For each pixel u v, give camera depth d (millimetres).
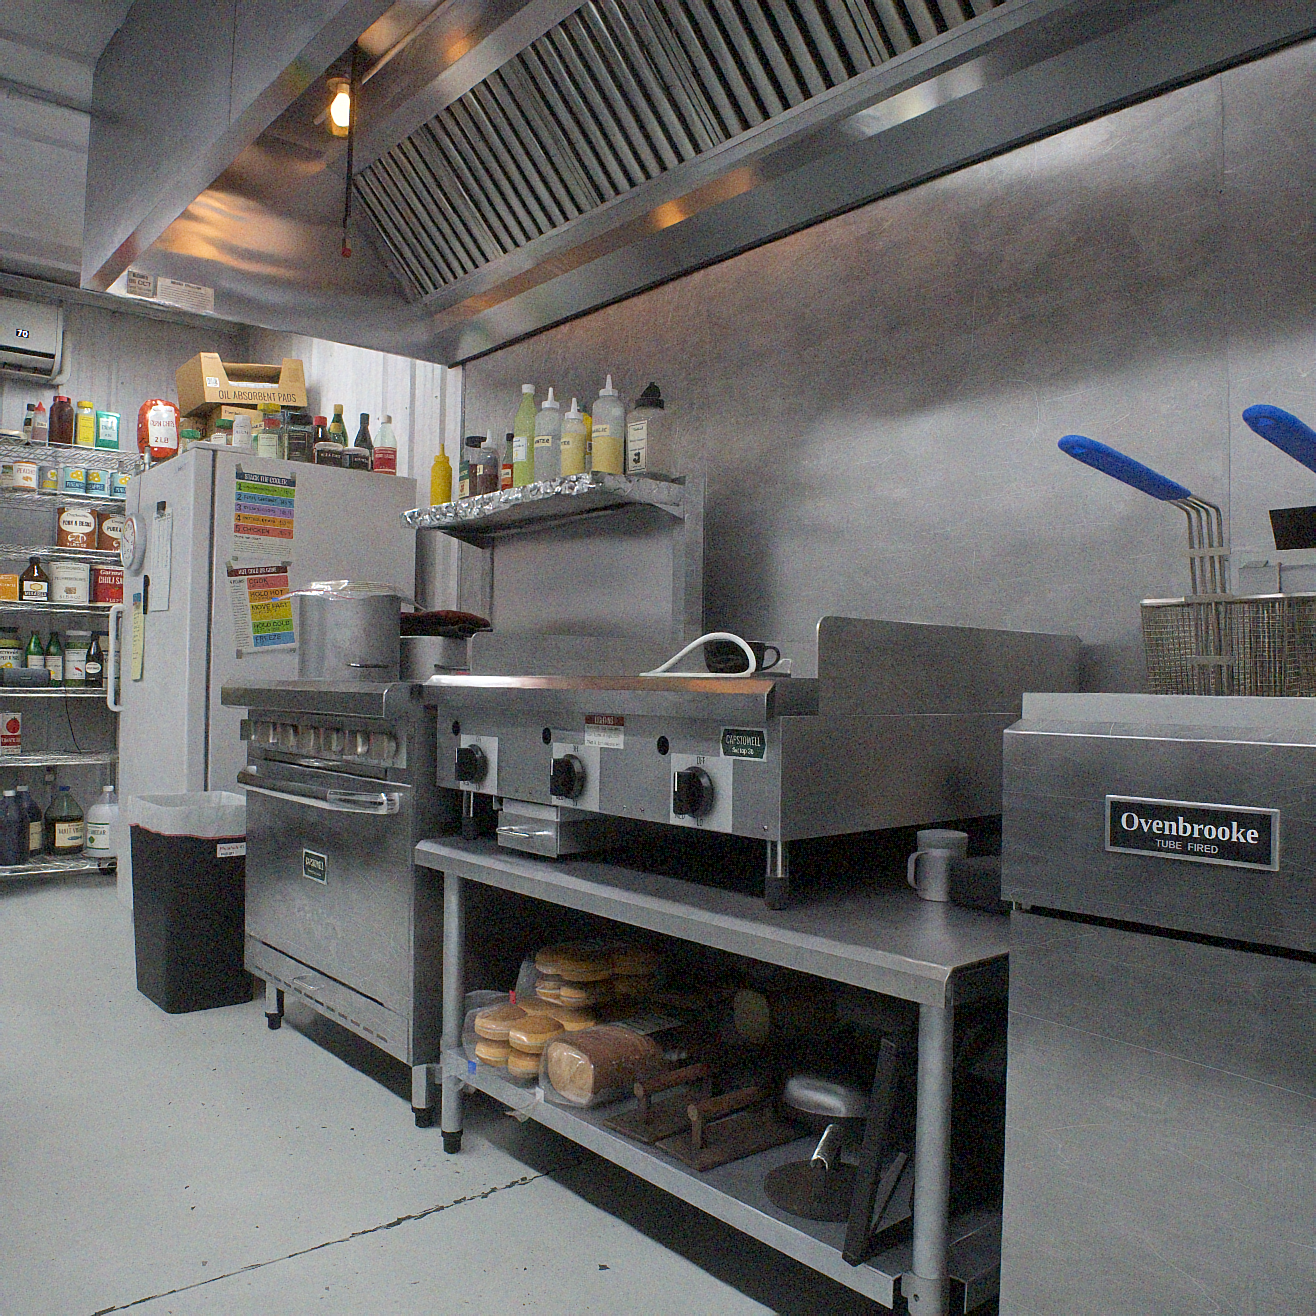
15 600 4377
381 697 2139
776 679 1472
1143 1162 1035
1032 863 1124
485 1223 1838
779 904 1527
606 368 3202
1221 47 1860
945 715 1724
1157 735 1033
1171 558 1939
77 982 3210
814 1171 1460
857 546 2483
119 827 3893
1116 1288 1049
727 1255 1746
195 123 2333
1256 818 952
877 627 1614
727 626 2795
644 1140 1667
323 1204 1888
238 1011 2985
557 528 3066
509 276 3475
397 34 2898
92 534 4567
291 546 3567
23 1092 2341
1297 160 1781
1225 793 978
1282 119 1799
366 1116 2286
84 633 4643
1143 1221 1032
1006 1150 1148
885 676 1625
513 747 1967
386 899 2250
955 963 1244
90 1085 2401
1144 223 1985
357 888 2352
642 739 1697
